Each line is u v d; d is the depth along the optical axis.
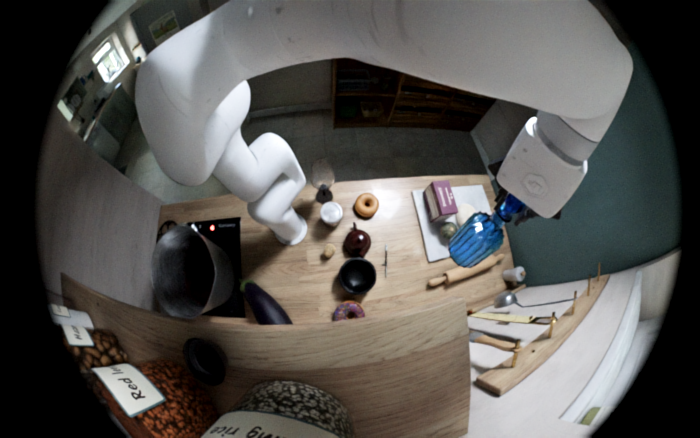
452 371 0.138
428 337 0.151
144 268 0.508
